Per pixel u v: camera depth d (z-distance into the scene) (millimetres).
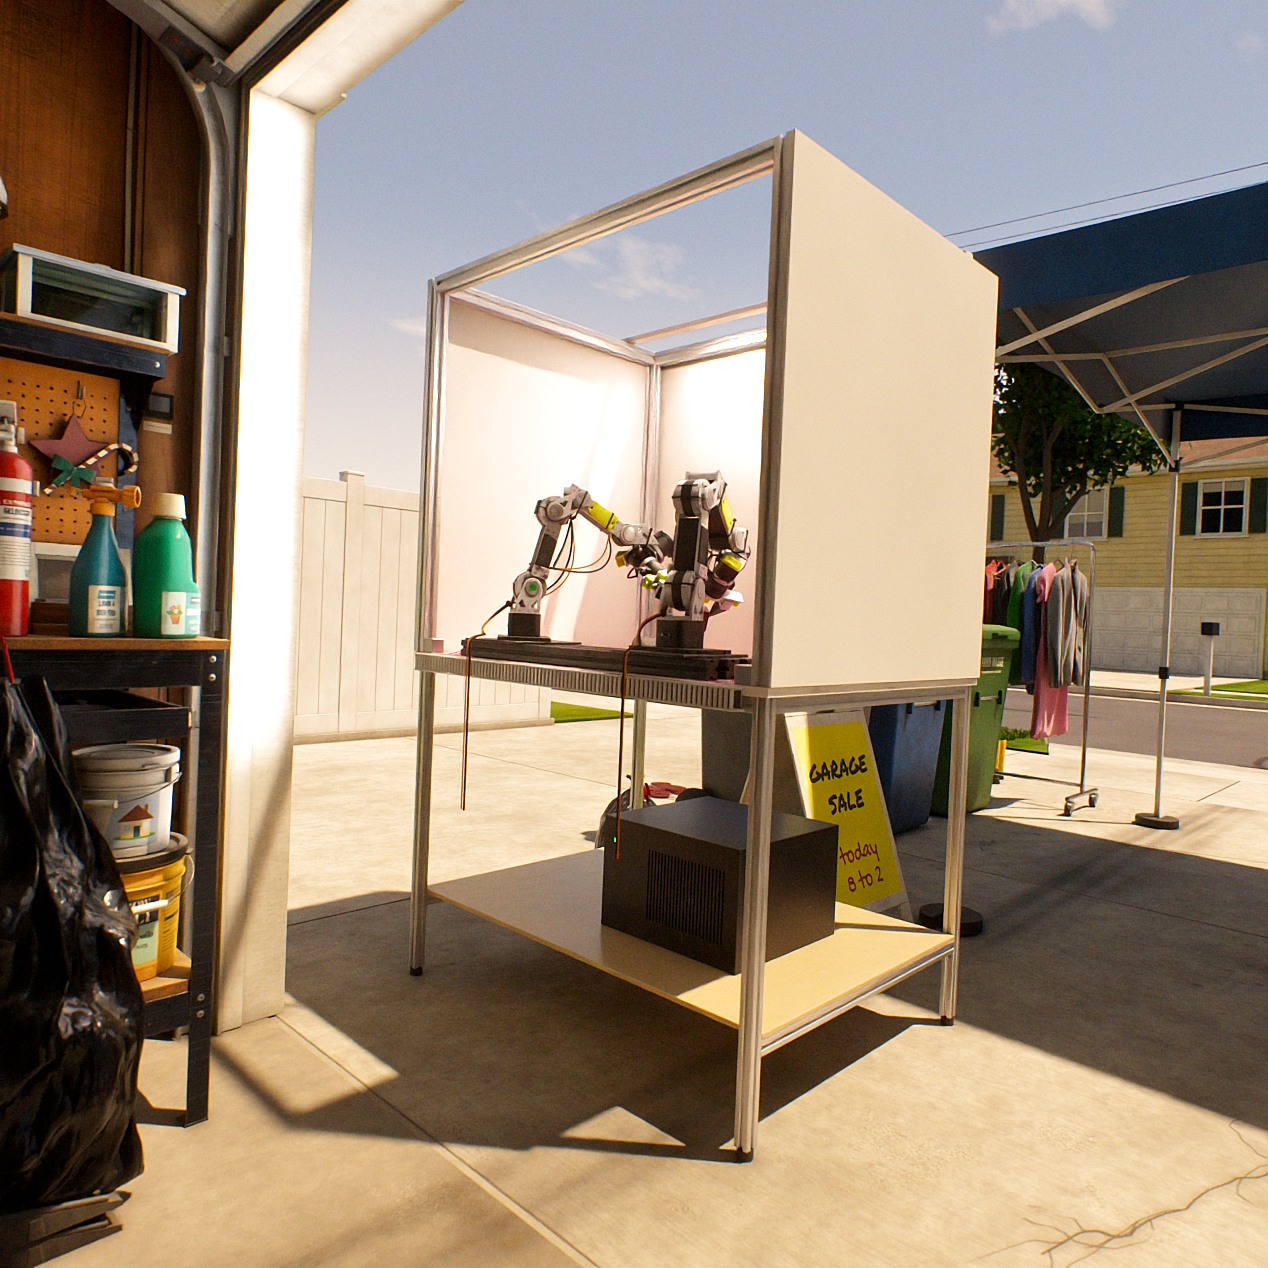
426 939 2660
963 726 2210
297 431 2118
